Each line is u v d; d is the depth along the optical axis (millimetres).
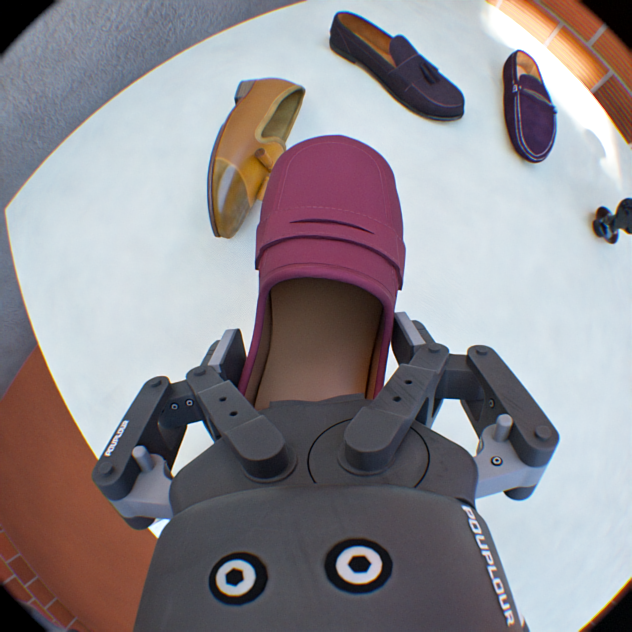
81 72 406
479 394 116
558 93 432
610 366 393
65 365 382
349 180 179
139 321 389
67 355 384
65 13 222
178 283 393
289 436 89
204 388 113
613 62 346
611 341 396
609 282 403
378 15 435
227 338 152
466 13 446
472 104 420
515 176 411
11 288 746
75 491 1072
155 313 390
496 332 394
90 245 395
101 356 385
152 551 1061
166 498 75
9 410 1088
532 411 81
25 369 1107
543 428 72
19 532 1022
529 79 346
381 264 142
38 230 396
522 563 367
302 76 418
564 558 366
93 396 380
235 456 83
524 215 406
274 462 73
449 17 441
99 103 531
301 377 173
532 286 399
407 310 394
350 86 417
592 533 369
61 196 400
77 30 291
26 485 1059
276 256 141
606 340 396
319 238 140
